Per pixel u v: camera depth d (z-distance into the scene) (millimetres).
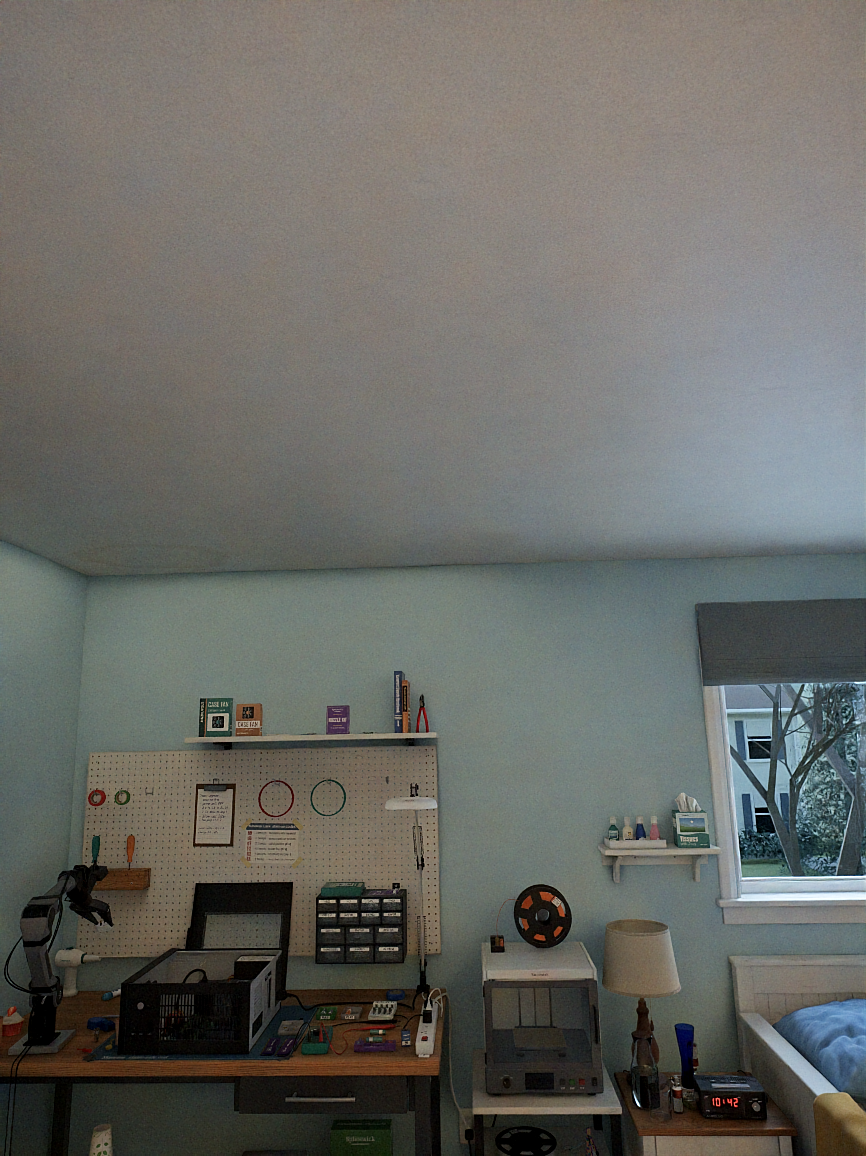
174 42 804
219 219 1078
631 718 3112
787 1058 2409
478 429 1833
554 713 3129
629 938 2597
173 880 3046
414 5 769
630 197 1051
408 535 2779
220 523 2577
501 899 2999
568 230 1117
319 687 3194
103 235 1107
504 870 3019
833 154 980
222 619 3270
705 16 787
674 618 3183
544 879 3006
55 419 1728
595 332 1402
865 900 2897
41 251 1140
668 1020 2888
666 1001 2901
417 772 3085
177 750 3170
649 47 821
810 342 1454
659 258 1187
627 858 2989
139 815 3102
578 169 997
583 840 3028
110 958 3022
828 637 3092
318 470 2090
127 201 1038
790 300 1311
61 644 3100
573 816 3047
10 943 2704
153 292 1249
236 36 799
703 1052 2861
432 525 2655
